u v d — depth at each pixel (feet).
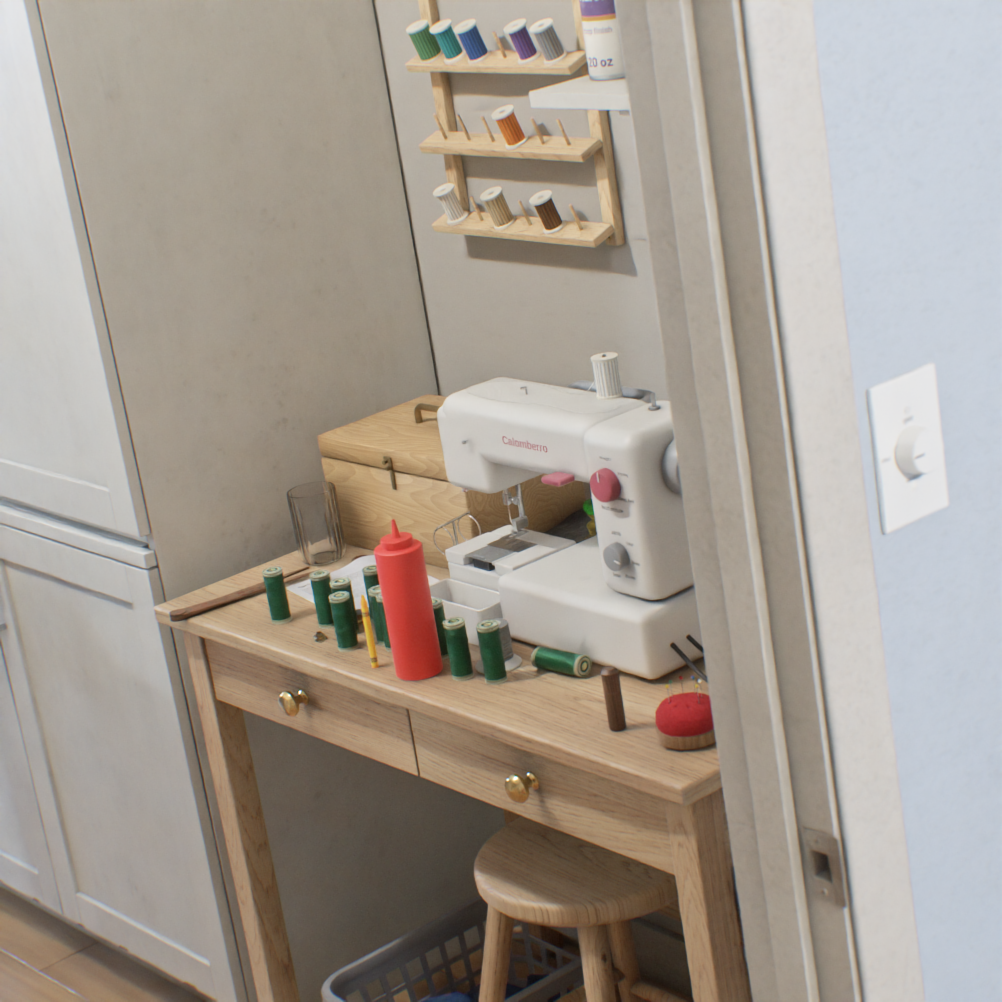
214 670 10.275
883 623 5.862
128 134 10.108
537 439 8.935
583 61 9.713
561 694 8.715
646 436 8.490
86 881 12.079
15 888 12.756
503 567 9.318
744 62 5.294
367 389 11.086
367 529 10.553
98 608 11.011
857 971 5.983
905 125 5.653
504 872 9.532
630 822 8.272
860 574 5.716
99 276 10.116
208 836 10.882
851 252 5.600
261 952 10.727
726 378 5.586
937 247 5.787
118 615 10.876
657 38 5.410
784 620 5.752
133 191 10.161
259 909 10.662
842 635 5.723
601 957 9.261
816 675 5.735
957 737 6.105
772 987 6.243
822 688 5.749
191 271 10.397
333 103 10.741
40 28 9.787
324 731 9.710
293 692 9.806
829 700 5.746
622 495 8.568
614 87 8.929
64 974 12.425
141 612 10.632
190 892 11.197
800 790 5.905
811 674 5.738
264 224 10.600
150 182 10.207
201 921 11.141
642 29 5.492
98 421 10.376
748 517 5.691
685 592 8.733
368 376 11.079
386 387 11.154
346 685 9.266
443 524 9.773
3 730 12.292
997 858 6.278
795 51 5.329
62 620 11.346
